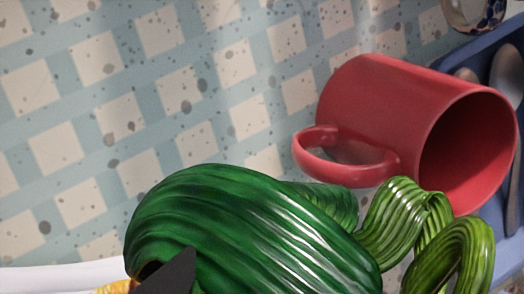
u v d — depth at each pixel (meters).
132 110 0.405
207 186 0.169
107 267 0.367
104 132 0.400
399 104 0.412
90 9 0.375
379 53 0.476
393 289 0.566
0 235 0.388
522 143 0.582
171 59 0.407
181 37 0.406
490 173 0.441
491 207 0.591
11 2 0.354
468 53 0.491
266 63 0.440
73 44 0.376
